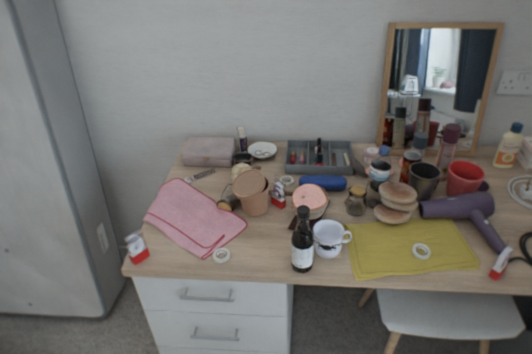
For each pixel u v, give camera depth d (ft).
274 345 4.123
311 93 4.725
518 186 4.245
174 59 4.595
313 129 5.011
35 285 5.394
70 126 4.572
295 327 5.631
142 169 5.581
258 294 3.637
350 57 4.437
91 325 5.710
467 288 3.241
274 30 4.321
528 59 4.314
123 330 5.637
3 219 4.862
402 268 3.353
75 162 4.681
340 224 3.468
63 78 4.412
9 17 3.693
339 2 4.107
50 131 4.255
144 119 5.098
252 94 4.786
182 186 4.336
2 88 4.049
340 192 4.214
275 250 3.559
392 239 3.633
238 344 4.159
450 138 4.005
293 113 4.898
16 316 5.850
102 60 4.664
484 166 4.553
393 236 3.664
